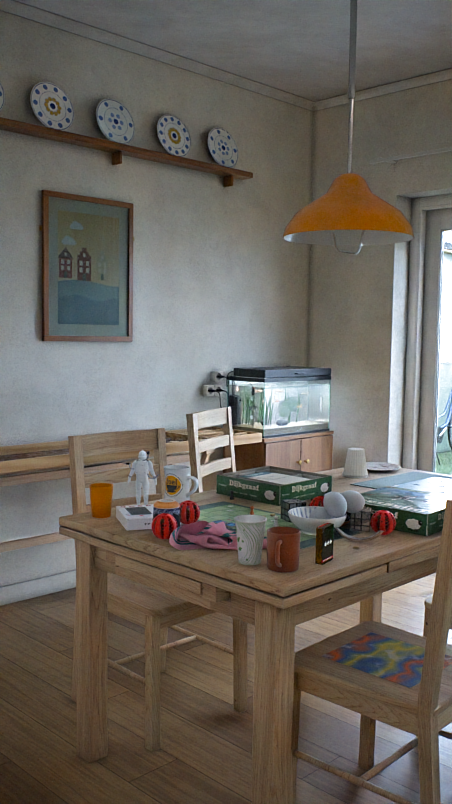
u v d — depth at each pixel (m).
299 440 4.727
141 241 4.243
